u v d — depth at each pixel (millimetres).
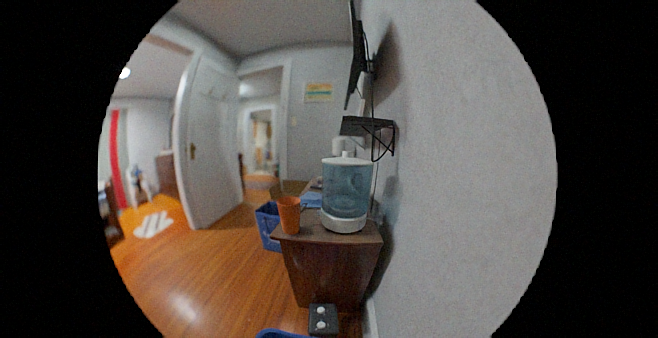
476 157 122
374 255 384
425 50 177
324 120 1506
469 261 101
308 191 804
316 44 1257
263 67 1354
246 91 2734
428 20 103
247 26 715
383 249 488
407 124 356
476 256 91
